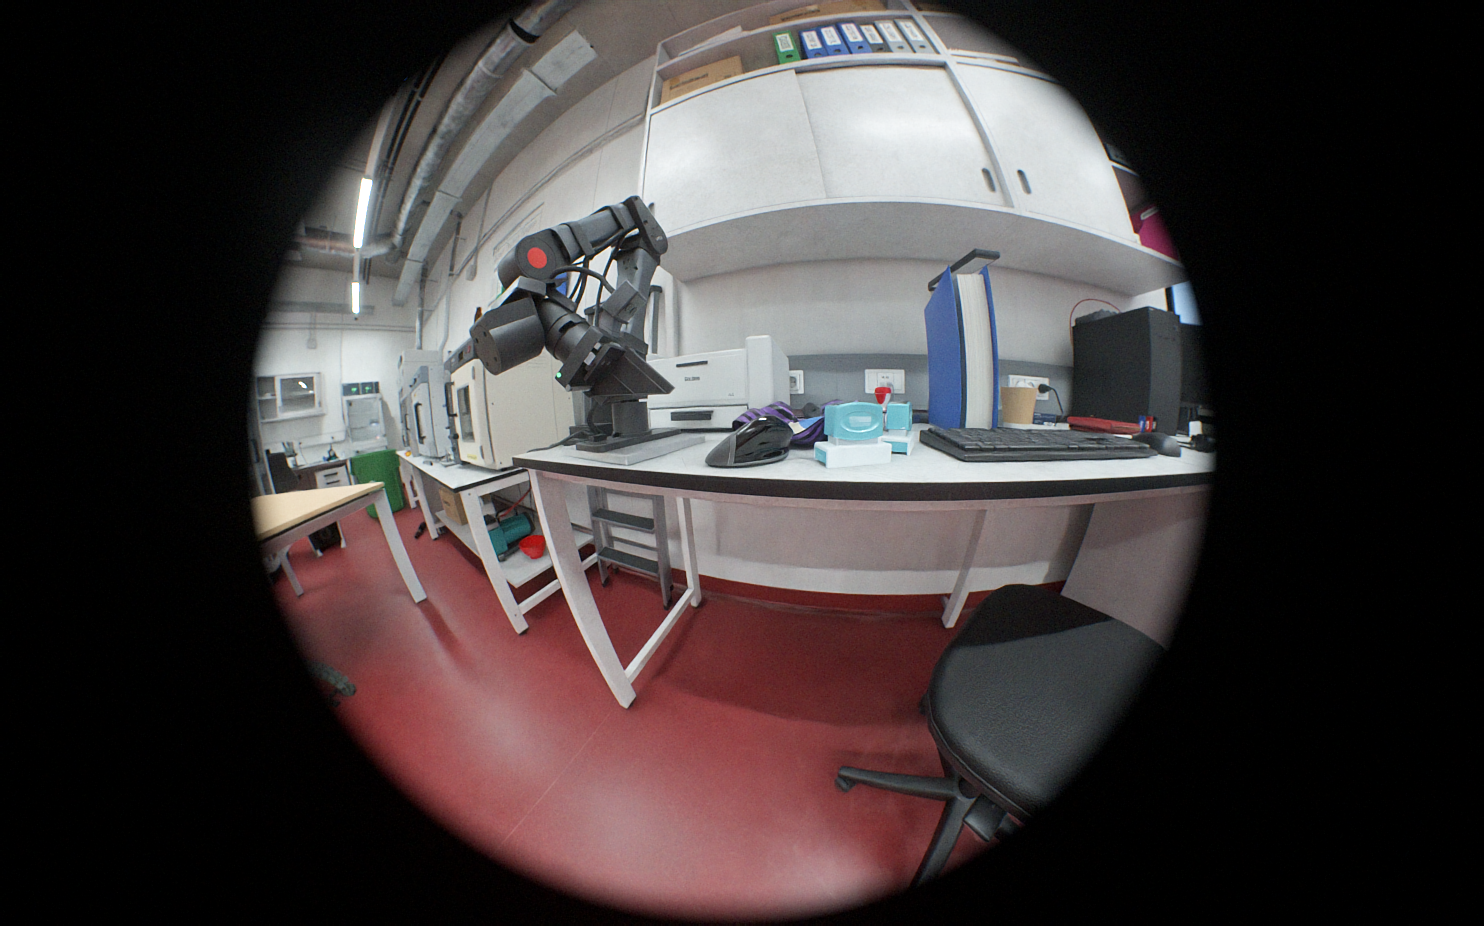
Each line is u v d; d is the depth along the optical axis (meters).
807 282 0.848
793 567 1.067
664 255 0.756
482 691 0.476
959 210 0.392
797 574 1.067
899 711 0.489
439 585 0.924
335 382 1.375
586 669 0.710
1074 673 0.111
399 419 2.472
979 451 0.237
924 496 0.197
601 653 0.527
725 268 0.892
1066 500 0.168
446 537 1.453
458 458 0.906
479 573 1.139
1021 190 0.288
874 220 0.532
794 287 0.867
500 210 1.411
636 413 0.397
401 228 1.141
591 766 0.361
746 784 0.356
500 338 0.187
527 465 0.382
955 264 0.376
